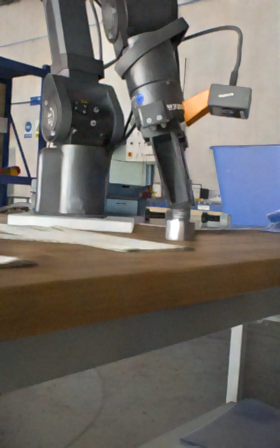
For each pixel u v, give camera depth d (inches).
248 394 91.99
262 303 19.16
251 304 18.51
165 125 20.28
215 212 108.55
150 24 22.07
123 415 79.77
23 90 334.54
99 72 27.56
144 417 79.52
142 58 21.45
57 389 88.70
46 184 26.01
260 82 227.48
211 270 13.64
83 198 25.86
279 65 221.75
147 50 21.33
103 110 26.41
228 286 14.38
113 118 26.76
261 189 43.58
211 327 16.57
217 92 21.01
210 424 53.35
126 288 11.11
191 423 54.17
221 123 240.22
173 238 21.55
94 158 25.97
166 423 77.87
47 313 9.49
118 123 26.64
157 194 246.43
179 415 81.08
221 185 46.07
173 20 22.33
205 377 99.56
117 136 26.86
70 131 25.53
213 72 242.86
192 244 20.04
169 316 14.78
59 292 9.67
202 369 104.24
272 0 223.68
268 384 97.84
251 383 97.81
